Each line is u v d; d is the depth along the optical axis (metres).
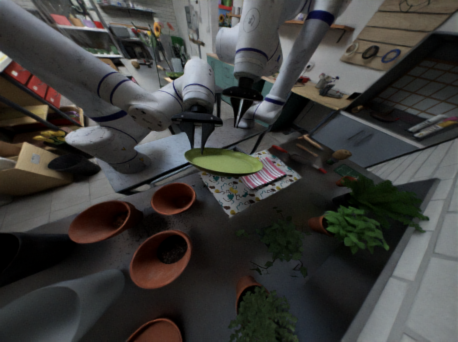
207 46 3.236
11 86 1.108
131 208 0.316
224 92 0.382
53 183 1.146
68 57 0.216
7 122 1.056
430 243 0.290
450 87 0.971
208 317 0.277
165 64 1.621
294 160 0.658
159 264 0.289
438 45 0.924
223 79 2.461
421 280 0.235
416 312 0.200
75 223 0.280
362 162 1.361
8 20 0.179
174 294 0.294
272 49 0.330
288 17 0.487
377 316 0.217
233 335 0.194
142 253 0.269
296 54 0.595
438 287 0.214
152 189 0.462
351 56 1.361
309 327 0.235
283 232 0.324
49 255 0.272
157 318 0.257
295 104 1.918
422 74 1.034
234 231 0.399
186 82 0.319
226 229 0.400
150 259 0.284
